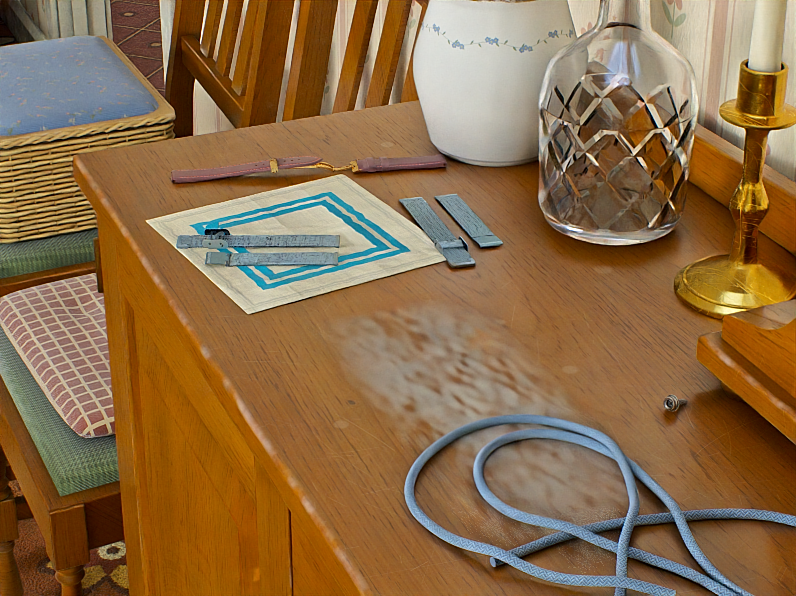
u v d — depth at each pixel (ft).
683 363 3.602
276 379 3.539
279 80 6.906
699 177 4.358
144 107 6.909
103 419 5.576
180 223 4.182
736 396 3.456
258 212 4.239
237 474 3.751
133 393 4.668
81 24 12.065
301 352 3.637
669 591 2.888
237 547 3.886
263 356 3.622
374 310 3.802
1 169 6.712
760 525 3.094
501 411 3.432
